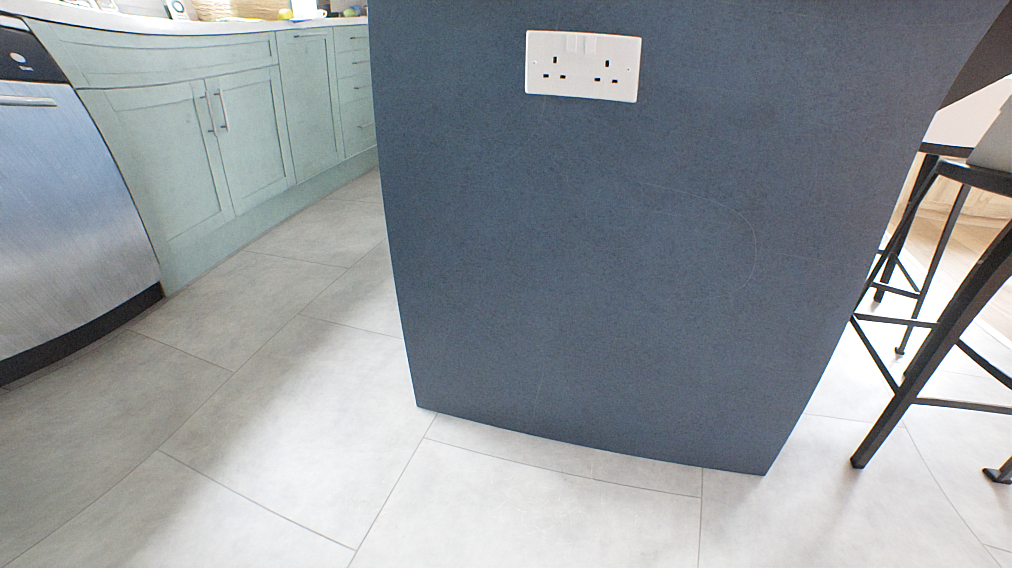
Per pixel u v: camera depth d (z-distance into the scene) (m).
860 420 0.968
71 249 1.001
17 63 0.876
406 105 0.643
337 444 0.918
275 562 0.667
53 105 0.894
